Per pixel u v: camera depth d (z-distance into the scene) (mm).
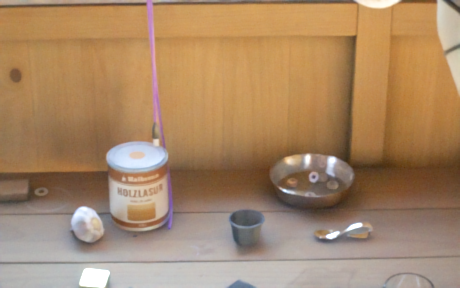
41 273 1787
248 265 1807
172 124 2088
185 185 2031
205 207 1964
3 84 2041
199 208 1961
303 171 2049
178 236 1883
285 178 2028
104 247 1853
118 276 1780
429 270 1790
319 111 2082
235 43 2014
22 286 1755
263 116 2083
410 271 1788
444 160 2135
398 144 2116
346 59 2034
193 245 1859
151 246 1856
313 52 2027
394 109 2082
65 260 1820
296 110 2080
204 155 2119
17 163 2118
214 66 2035
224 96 2062
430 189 2014
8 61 2021
